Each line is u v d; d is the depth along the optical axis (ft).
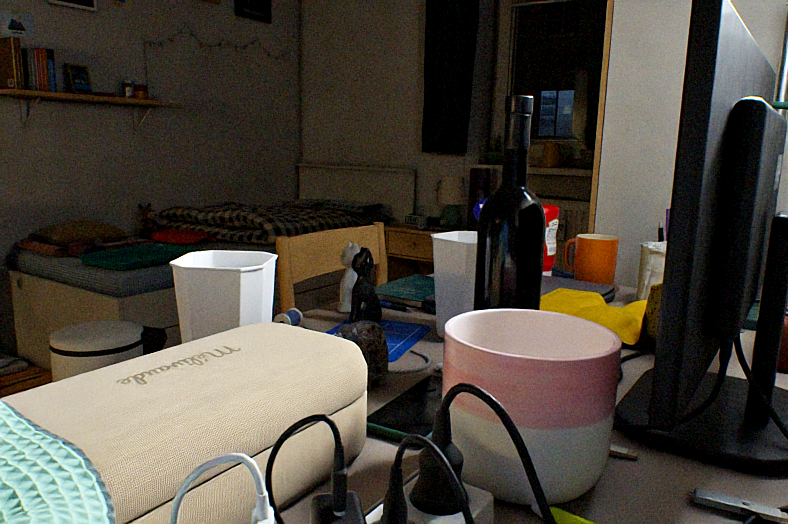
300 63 14.374
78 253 8.821
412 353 2.714
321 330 3.011
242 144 13.260
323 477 1.623
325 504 1.070
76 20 10.075
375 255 4.748
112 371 1.492
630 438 1.967
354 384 1.674
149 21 11.131
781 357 2.578
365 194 13.711
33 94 9.059
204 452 1.265
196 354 1.625
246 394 1.410
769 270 1.888
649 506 1.594
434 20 11.559
